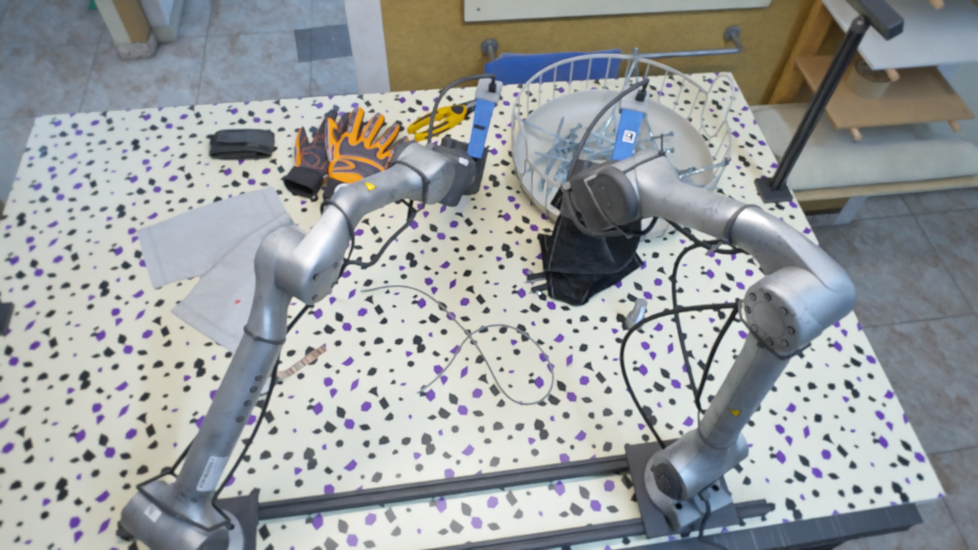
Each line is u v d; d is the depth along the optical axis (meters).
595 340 1.129
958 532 1.845
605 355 1.114
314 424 1.021
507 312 1.151
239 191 1.272
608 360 1.109
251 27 2.930
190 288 1.146
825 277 0.580
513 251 1.225
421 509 0.958
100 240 1.192
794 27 1.696
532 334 1.129
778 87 1.834
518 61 1.545
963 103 1.634
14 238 1.185
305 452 0.996
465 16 1.502
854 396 1.094
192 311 1.118
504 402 1.057
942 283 2.330
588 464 0.990
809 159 1.657
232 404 0.760
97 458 0.974
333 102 1.423
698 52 1.615
